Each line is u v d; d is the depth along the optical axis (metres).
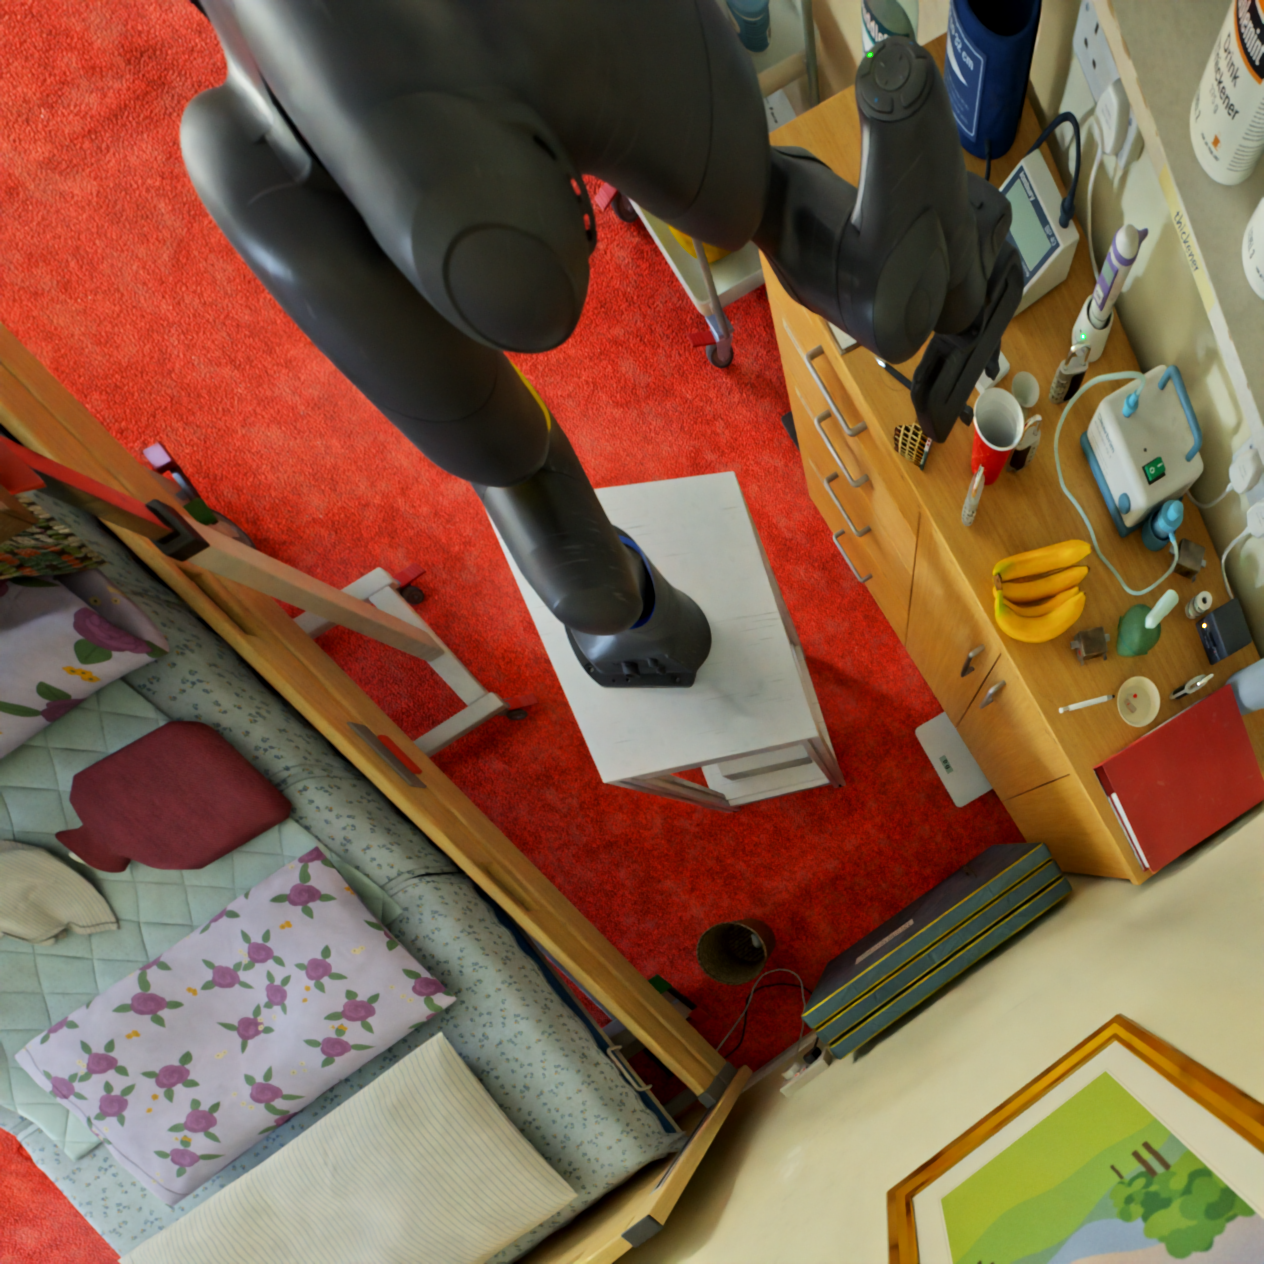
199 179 0.285
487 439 0.422
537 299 0.313
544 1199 0.971
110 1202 0.975
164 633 0.887
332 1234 0.920
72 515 0.874
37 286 1.138
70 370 1.173
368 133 0.256
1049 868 1.304
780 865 1.727
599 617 0.579
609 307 1.355
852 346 0.805
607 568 0.562
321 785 0.970
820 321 0.793
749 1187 1.037
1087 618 0.972
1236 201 0.557
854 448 0.999
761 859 1.710
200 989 0.914
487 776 1.498
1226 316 0.578
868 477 1.025
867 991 1.279
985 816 1.850
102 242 1.146
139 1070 0.900
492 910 1.131
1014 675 0.984
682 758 0.927
